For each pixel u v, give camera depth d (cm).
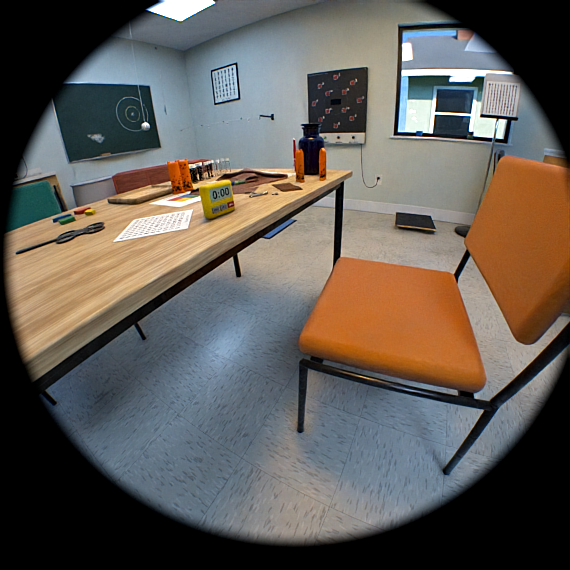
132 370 93.4
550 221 30.8
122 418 73.2
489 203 55.1
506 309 37.7
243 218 44.3
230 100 298.1
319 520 48.3
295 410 78.7
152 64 258.9
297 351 103.4
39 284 25.3
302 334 54.4
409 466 58.4
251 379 91.0
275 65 251.5
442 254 178.1
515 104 146.3
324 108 248.1
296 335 112.2
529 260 34.6
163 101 290.9
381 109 226.8
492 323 107.4
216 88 298.8
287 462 62.9
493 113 157.6
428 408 74.4
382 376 88.8
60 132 191.6
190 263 30.7
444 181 230.4
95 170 236.9
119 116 243.7
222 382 89.8
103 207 65.8
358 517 48.2
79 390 81.5
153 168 187.5
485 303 121.8
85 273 27.7
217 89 298.9
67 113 192.1
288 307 131.3
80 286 24.8
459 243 195.0
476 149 201.6
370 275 74.6
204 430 71.9
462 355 44.3
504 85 144.3
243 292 145.9
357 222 251.2
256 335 113.1
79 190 184.3
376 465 60.1
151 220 47.0
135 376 90.6
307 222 257.1
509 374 80.3
